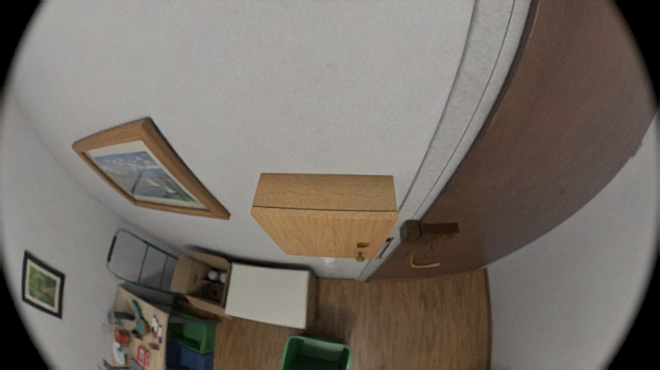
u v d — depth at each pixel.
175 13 0.145
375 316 1.429
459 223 0.505
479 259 0.971
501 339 0.952
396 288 1.551
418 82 0.224
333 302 1.523
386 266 0.986
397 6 0.152
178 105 0.264
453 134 0.272
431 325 1.319
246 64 0.217
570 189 0.329
